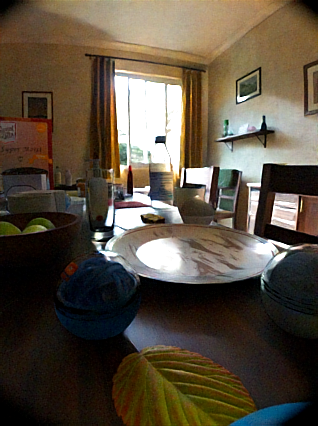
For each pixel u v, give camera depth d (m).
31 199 0.395
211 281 0.225
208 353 0.151
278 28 1.849
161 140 0.758
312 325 0.134
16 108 2.440
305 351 0.144
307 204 1.437
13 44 2.301
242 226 2.622
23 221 0.381
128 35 2.490
